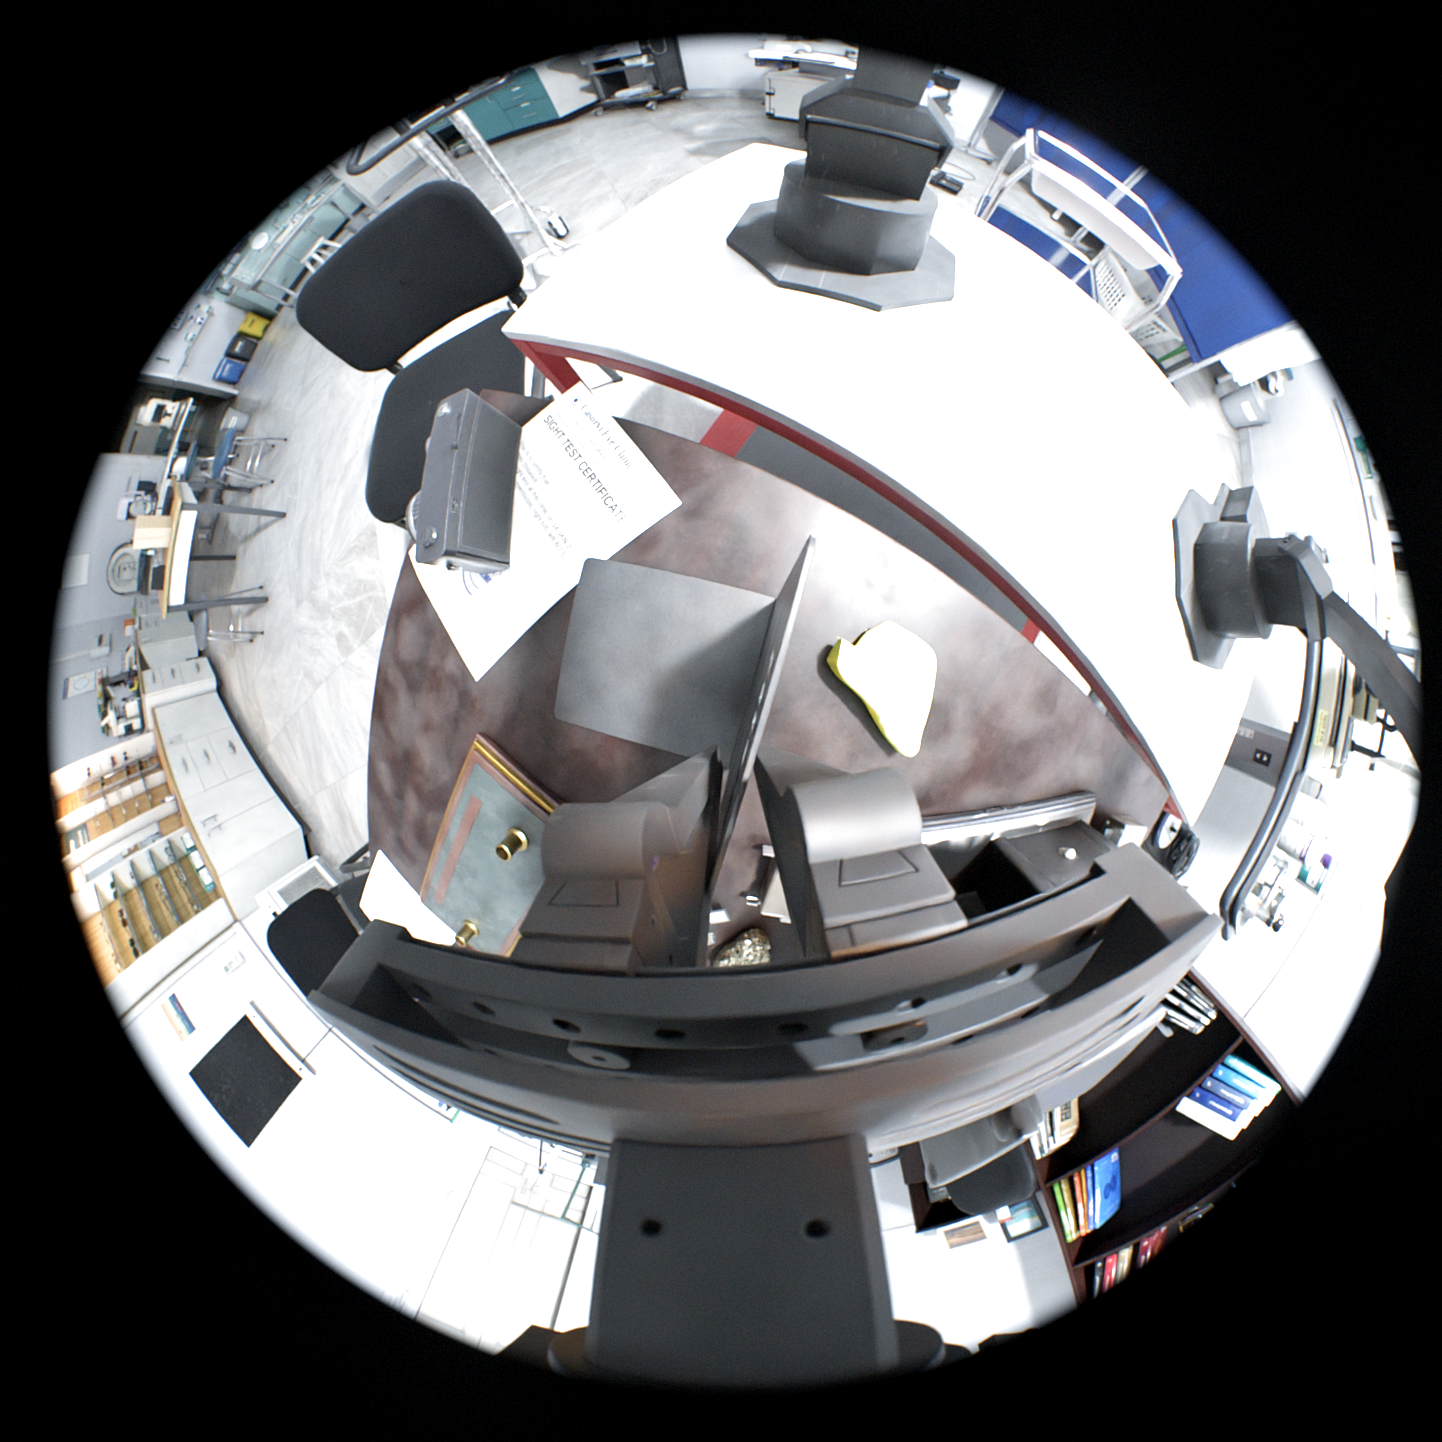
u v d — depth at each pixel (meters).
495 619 0.251
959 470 0.206
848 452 0.214
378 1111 0.551
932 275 0.149
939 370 0.186
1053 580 0.217
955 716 0.251
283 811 1.188
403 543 0.951
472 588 0.247
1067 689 0.240
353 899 0.743
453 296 0.302
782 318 0.184
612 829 0.059
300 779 1.250
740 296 0.179
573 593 0.246
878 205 0.084
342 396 0.763
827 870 0.054
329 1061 0.576
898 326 0.178
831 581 0.236
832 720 0.257
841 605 0.239
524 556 0.240
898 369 0.189
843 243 0.128
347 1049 0.699
